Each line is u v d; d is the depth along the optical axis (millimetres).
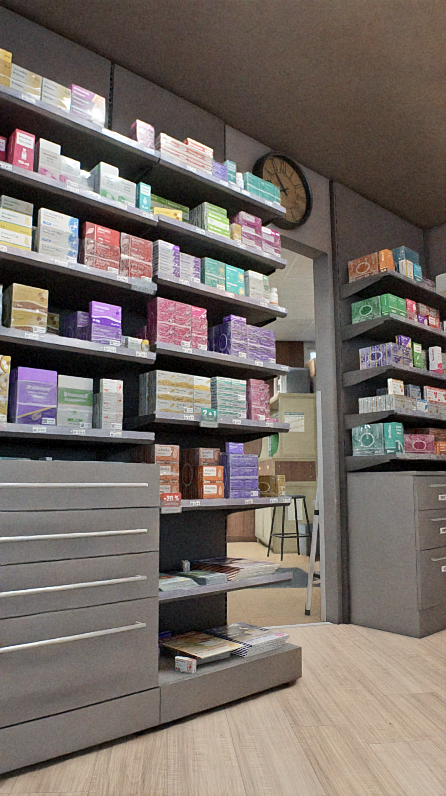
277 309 2192
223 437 2422
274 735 1576
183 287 1900
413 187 3270
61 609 1452
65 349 1596
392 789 1275
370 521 2809
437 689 1909
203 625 2243
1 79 1560
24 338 1513
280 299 5500
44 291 1584
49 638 1422
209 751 1481
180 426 2029
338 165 3047
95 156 1869
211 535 2321
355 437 2931
